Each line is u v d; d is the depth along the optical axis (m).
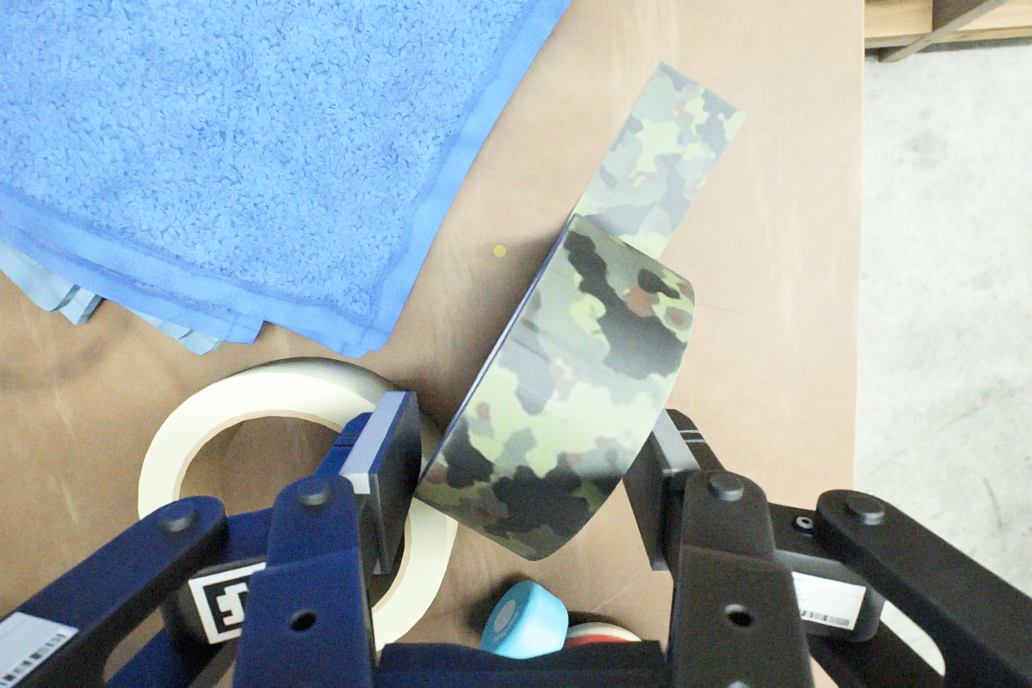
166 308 0.148
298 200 0.138
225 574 0.072
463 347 0.175
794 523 0.078
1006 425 1.049
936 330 1.025
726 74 0.157
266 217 0.137
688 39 0.156
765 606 0.052
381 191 0.149
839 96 0.156
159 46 0.114
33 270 0.165
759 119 0.159
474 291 0.171
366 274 0.160
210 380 0.181
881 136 0.970
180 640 0.074
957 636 0.055
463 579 0.189
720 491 0.077
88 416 0.185
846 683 0.071
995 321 1.016
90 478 0.189
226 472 0.186
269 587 0.055
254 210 0.135
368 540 0.087
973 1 0.731
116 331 0.179
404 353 0.176
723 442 0.176
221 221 0.134
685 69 0.157
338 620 0.051
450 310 0.173
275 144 0.129
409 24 0.127
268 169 0.132
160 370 0.181
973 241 0.993
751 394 0.173
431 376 0.177
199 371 0.180
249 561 0.073
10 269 0.165
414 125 0.143
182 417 0.158
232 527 0.080
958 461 1.066
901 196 0.986
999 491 1.073
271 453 0.184
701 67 0.157
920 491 1.081
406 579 0.163
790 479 0.177
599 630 0.176
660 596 0.186
